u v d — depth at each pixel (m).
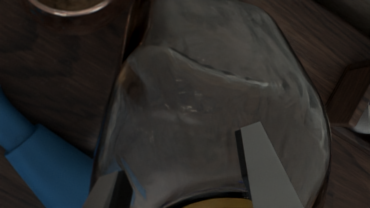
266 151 0.156
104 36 0.480
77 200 0.435
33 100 0.466
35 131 0.437
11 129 0.434
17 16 0.458
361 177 0.553
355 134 0.526
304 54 0.531
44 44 0.466
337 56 0.540
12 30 0.457
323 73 0.537
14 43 0.459
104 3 0.391
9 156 0.433
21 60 0.461
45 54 0.467
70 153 0.443
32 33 0.462
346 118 0.474
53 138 0.442
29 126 0.441
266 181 0.137
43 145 0.435
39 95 0.467
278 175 0.139
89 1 0.473
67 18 0.396
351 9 0.561
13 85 0.461
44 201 0.439
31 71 0.464
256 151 0.158
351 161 0.549
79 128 0.479
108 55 0.482
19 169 0.435
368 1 0.524
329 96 0.540
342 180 0.548
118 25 0.483
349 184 0.550
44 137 0.438
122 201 0.166
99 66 0.480
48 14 0.392
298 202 0.123
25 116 0.465
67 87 0.474
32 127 0.443
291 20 0.525
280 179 0.136
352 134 0.525
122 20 0.483
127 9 0.484
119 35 0.484
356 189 0.552
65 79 0.473
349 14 0.575
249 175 0.144
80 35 0.474
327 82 0.538
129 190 0.178
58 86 0.472
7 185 0.464
